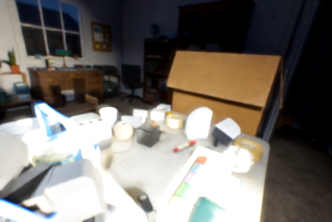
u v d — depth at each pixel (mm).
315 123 2559
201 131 758
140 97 4168
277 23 2138
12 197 153
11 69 2451
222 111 981
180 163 582
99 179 209
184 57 1034
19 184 143
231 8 2138
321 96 2548
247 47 2420
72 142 334
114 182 474
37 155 451
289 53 2035
